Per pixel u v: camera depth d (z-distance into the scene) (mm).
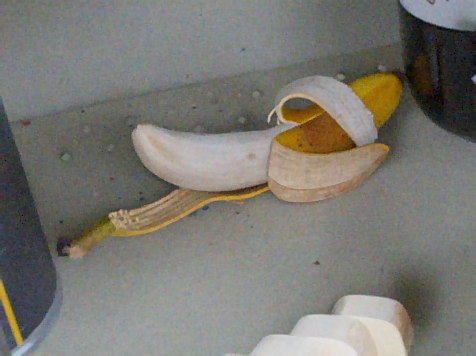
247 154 519
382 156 529
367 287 468
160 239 520
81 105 667
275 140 521
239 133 528
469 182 520
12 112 662
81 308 485
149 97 639
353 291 467
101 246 522
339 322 405
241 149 518
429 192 518
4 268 441
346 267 481
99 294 492
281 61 671
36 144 613
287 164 515
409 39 520
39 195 568
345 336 400
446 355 427
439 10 571
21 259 450
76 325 476
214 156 511
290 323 456
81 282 501
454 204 508
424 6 562
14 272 447
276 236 508
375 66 628
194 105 623
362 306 409
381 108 533
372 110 531
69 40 642
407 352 413
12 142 448
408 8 544
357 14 662
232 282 485
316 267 484
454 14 577
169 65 661
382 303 409
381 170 540
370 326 407
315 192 521
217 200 540
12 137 452
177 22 646
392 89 536
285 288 476
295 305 465
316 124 527
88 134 613
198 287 485
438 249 482
